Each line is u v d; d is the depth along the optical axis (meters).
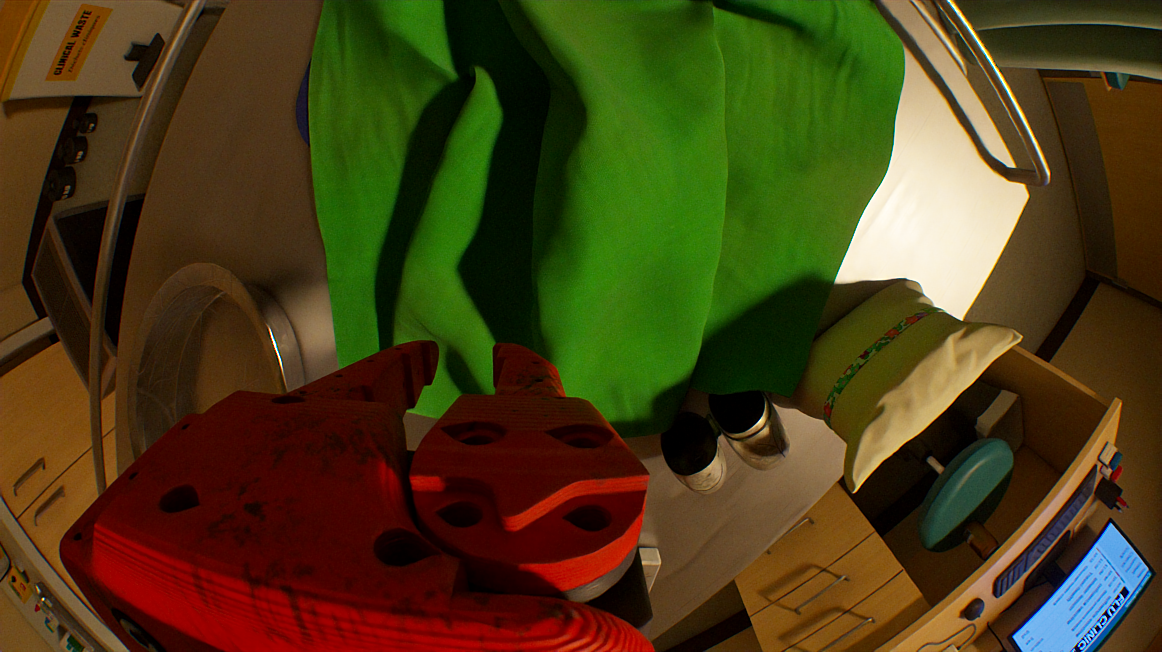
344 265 0.192
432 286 0.182
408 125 0.169
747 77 0.169
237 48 0.149
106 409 0.786
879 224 0.199
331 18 0.146
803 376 0.207
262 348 0.202
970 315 1.224
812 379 0.200
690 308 0.195
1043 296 1.222
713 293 0.207
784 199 0.187
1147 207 0.625
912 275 0.210
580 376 0.192
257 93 0.160
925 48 0.164
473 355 0.191
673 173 0.159
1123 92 0.499
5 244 0.642
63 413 0.629
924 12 0.188
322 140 0.168
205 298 0.183
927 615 0.684
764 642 0.968
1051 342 1.256
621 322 0.193
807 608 0.963
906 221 0.199
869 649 0.743
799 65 0.170
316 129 0.166
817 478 0.254
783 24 0.155
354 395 0.076
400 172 0.176
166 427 0.205
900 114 0.178
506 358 0.100
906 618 0.733
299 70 0.159
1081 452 0.580
